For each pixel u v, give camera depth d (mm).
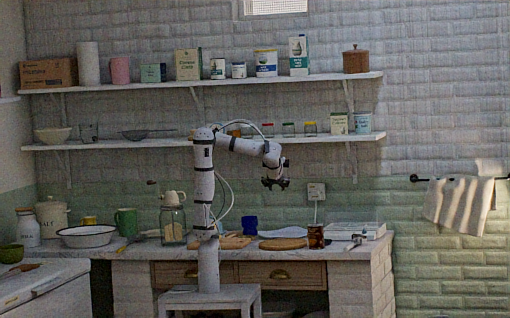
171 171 6342
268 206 6201
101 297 6557
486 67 5777
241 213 6251
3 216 6243
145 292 5901
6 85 6309
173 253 5769
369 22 5925
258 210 6217
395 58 5906
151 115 6342
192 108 6268
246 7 6361
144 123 6362
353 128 6012
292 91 6089
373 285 5561
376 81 5948
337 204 6083
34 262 5759
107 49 6376
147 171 6385
